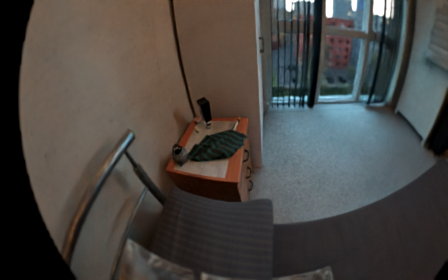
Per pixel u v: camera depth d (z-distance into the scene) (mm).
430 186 259
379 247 225
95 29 231
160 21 606
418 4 769
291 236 374
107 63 312
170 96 745
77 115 182
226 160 661
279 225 414
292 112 1887
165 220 335
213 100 939
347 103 1947
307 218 805
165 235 281
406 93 1310
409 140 1083
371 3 1258
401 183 738
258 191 1037
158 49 619
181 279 151
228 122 907
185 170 604
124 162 374
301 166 1195
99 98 281
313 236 358
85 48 202
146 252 166
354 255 250
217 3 663
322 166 1158
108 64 317
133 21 417
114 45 336
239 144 728
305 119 1743
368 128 1443
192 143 758
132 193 378
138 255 135
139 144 477
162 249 236
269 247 318
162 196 447
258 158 1175
